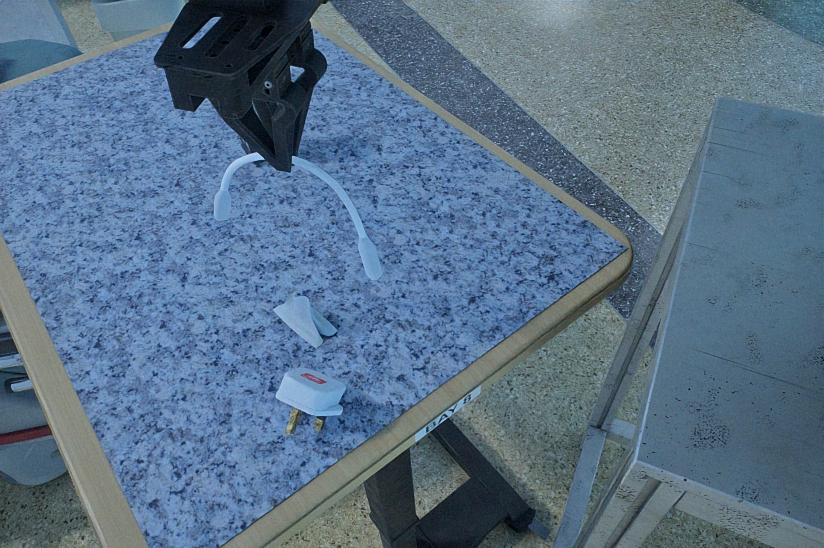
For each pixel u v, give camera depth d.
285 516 0.435
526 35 2.558
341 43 0.858
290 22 0.318
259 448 0.468
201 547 0.422
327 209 0.637
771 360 0.475
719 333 0.493
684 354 0.482
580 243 0.592
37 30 1.988
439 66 2.430
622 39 2.506
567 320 0.542
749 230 0.565
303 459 0.461
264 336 0.536
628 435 1.246
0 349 0.919
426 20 2.676
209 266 0.592
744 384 0.462
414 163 0.680
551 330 0.533
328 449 0.465
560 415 1.431
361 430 0.474
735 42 2.456
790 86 2.245
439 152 0.691
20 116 0.772
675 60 2.388
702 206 0.588
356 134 0.719
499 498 1.235
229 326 0.544
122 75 0.826
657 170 1.975
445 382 0.500
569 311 0.542
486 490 1.247
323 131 0.725
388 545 1.046
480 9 2.720
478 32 2.590
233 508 0.439
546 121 2.168
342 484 0.450
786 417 0.444
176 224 0.632
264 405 0.492
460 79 2.364
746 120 0.671
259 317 0.549
